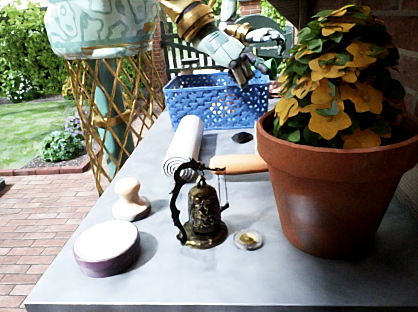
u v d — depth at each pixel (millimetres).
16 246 1865
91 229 431
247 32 948
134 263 404
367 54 292
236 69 490
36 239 1910
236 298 341
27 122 4218
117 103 1121
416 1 549
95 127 3399
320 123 309
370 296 329
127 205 489
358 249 374
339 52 299
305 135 326
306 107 320
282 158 328
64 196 2360
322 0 1143
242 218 470
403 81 603
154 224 476
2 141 3575
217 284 361
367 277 351
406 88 600
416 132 316
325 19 331
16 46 5565
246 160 546
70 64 1006
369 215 342
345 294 334
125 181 489
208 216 414
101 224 440
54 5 909
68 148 2909
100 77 1053
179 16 494
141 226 474
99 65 1039
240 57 487
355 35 311
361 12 312
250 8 5132
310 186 330
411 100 582
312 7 1248
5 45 5548
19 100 5391
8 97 5393
